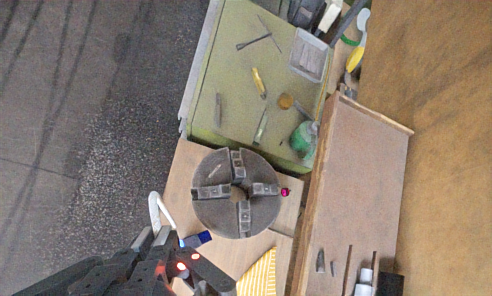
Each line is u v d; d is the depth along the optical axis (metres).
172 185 0.651
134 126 1.358
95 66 1.312
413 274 0.347
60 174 1.220
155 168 1.380
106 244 1.267
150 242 0.175
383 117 0.384
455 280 0.292
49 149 1.212
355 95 0.838
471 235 0.287
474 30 0.347
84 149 1.265
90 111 1.287
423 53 0.432
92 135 1.282
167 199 0.644
